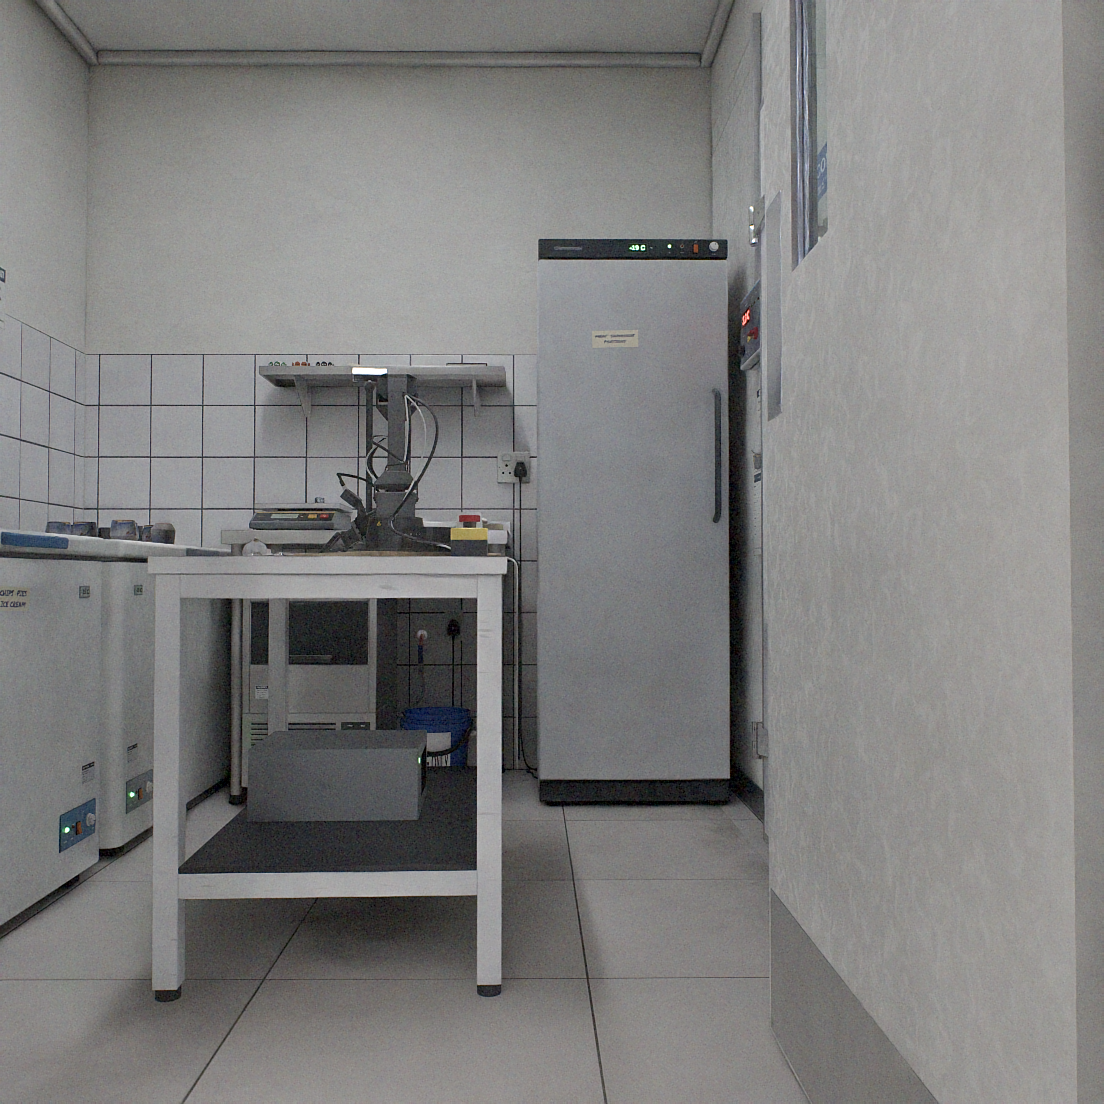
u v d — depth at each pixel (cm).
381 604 336.7
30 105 344.3
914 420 101.2
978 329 86.8
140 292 388.1
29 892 212.9
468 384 388.1
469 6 357.1
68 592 231.2
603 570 321.1
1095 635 71.9
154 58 385.8
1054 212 74.2
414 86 391.3
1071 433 72.2
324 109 390.7
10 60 330.8
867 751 115.3
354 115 390.8
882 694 110.4
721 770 319.8
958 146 90.8
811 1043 137.6
